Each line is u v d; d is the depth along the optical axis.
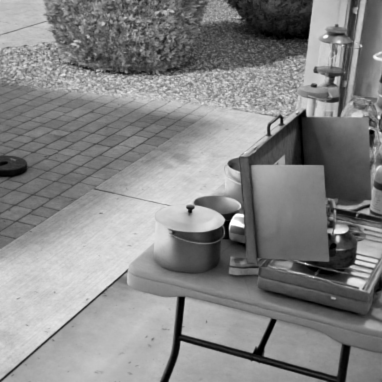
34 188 5.260
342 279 2.617
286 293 2.595
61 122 6.401
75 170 5.567
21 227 4.763
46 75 7.482
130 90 7.273
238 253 2.860
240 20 9.670
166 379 2.892
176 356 2.865
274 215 2.551
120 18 7.410
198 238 2.677
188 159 5.885
